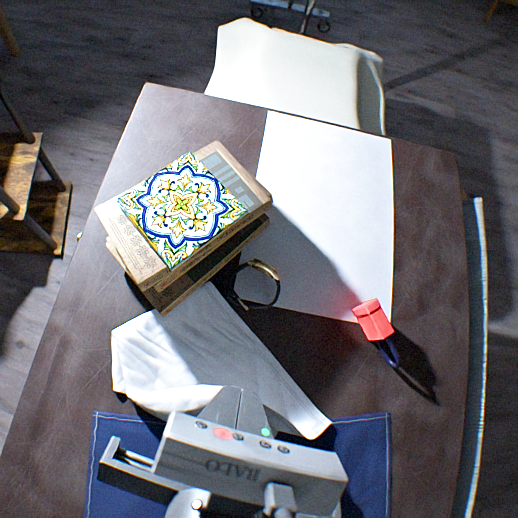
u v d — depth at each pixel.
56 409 0.353
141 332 0.395
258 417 0.223
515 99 1.749
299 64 0.855
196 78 1.749
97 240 0.464
